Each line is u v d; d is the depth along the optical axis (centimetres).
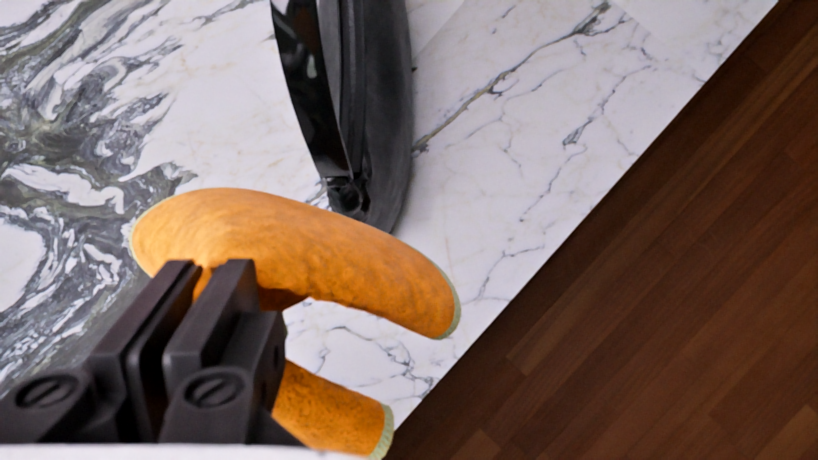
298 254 16.5
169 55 67.8
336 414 16.6
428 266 23.3
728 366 149.6
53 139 68.3
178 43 67.8
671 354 150.4
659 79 64.9
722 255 150.4
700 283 150.5
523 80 65.6
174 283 12.7
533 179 65.3
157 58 67.9
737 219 150.4
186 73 67.7
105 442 10.0
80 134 68.1
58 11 68.6
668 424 150.0
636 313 151.1
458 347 65.3
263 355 11.7
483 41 66.0
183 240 17.6
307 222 19.4
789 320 149.1
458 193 65.7
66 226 68.0
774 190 150.1
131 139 67.8
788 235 149.7
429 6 66.4
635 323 151.1
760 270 149.8
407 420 153.5
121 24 68.2
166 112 67.7
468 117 65.9
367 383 65.7
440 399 153.2
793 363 148.8
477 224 65.5
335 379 65.9
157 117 67.7
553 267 152.5
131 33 68.1
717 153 151.1
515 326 152.6
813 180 149.7
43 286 67.9
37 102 68.5
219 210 18.4
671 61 64.9
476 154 65.7
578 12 65.5
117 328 10.9
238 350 11.7
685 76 64.7
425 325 21.6
